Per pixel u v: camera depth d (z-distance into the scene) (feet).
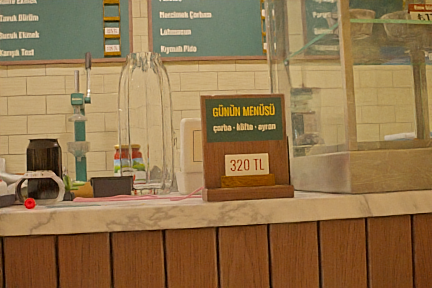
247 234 3.153
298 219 3.137
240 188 3.237
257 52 11.111
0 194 3.498
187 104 10.941
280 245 3.175
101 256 3.039
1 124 10.443
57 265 3.115
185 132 4.316
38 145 3.669
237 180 3.295
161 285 3.074
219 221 3.077
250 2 11.148
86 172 10.094
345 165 3.359
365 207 3.193
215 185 3.316
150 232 3.082
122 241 3.059
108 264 3.043
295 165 4.325
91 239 3.037
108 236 3.056
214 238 3.129
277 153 3.377
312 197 3.196
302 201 3.145
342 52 3.340
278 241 3.175
